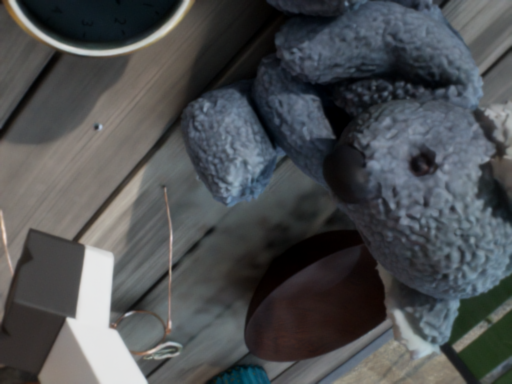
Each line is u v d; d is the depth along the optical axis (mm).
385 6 278
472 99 269
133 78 311
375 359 2773
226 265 466
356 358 722
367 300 548
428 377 3382
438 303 252
